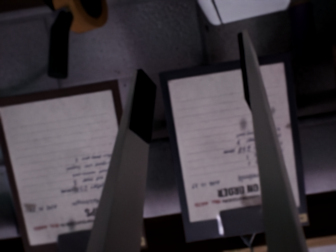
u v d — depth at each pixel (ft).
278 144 0.286
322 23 2.490
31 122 1.652
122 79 2.568
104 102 1.636
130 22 2.500
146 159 0.385
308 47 2.070
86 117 1.646
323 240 1.788
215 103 1.632
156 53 2.530
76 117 1.647
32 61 2.543
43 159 1.677
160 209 2.697
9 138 1.664
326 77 2.543
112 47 2.527
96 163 1.678
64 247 1.702
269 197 0.229
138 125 0.373
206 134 1.653
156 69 2.546
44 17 2.510
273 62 1.605
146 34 2.511
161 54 2.530
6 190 2.686
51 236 1.733
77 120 1.649
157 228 2.271
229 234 1.648
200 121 1.645
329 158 2.630
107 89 1.629
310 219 2.031
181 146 1.663
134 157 0.360
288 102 1.630
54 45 1.723
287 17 2.486
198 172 1.680
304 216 1.707
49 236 1.733
